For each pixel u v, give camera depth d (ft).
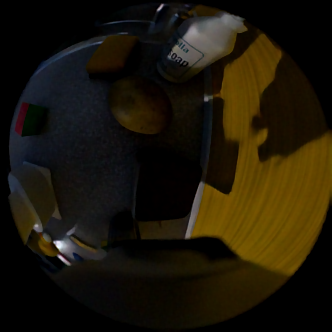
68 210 0.436
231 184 0.478
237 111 0.395
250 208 0.355
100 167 0.481
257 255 0.232
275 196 0.242
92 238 0.552
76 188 0.443
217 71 0.428
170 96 0.511
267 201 0.275
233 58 0.274
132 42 0.227
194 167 0.459
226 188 0.511
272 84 0.165
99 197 0.516
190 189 0.486
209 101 0.551
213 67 0.443
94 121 0.405
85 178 0.457
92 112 0.385
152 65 0.408
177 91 0.515
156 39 0.317
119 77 0.363
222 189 0.539
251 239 0.305
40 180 0.256
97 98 0.371
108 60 0.236
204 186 0.699
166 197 0.447
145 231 0.712
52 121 0.275
